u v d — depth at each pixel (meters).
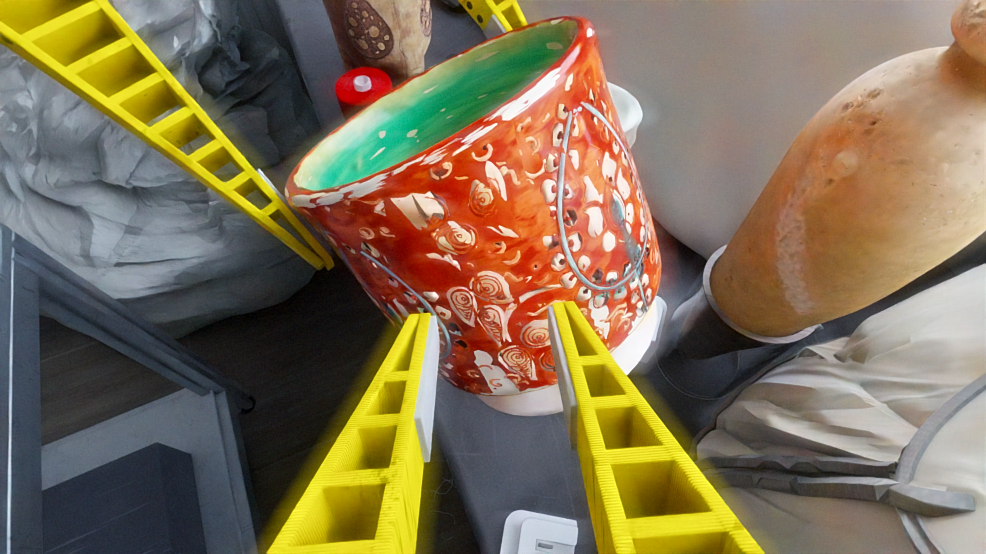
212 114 0.844
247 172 0.124
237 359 1.121
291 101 0.985
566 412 0.077
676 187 0.353
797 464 0.179
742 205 0.322
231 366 1.113
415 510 0.067
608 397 0.071
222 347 1.136
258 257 0.963
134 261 0.872
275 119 0.967
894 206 0.151
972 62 0.132
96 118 0.747
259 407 1.067
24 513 0.427
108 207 0.873
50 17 0.120
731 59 0.298
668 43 0.333
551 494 0.297
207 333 1.153
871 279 0.175
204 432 0.895
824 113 0.168
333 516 0.064
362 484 0.061
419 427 0.072
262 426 1.048
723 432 0.232
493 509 0.293
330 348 1.133
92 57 0.114
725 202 0.330
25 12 0.115
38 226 0.857
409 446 0.067
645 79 0.352
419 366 0.081
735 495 0.210
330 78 0.480
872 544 0.140
